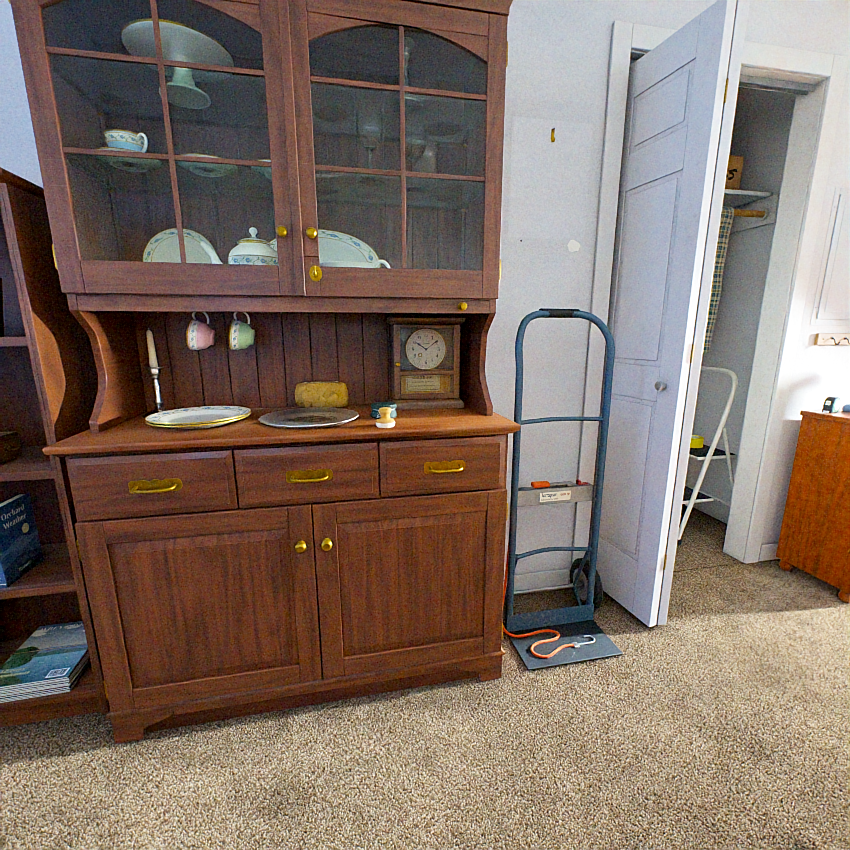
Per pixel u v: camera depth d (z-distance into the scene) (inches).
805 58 64.17
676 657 59.62
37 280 42.09
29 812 40.56
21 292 40.50
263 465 43.51
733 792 42.25
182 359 55.11
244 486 43.57
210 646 46.55
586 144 60.94
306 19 39.86
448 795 42.20
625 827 39.29
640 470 63.97
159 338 54.08
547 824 39.48
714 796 41.99
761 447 78.91
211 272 42.62
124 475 41.06
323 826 39.53
